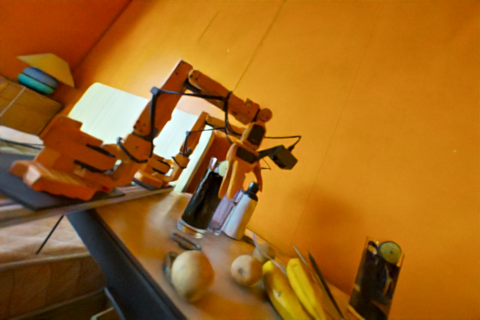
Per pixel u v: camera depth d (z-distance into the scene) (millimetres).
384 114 645
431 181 527
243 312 214
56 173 225
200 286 181
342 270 519
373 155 606
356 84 727
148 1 1922
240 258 272
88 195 230
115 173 263
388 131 619
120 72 1502
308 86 803
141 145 258
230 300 223
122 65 1540
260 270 266
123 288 191
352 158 625
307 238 580
